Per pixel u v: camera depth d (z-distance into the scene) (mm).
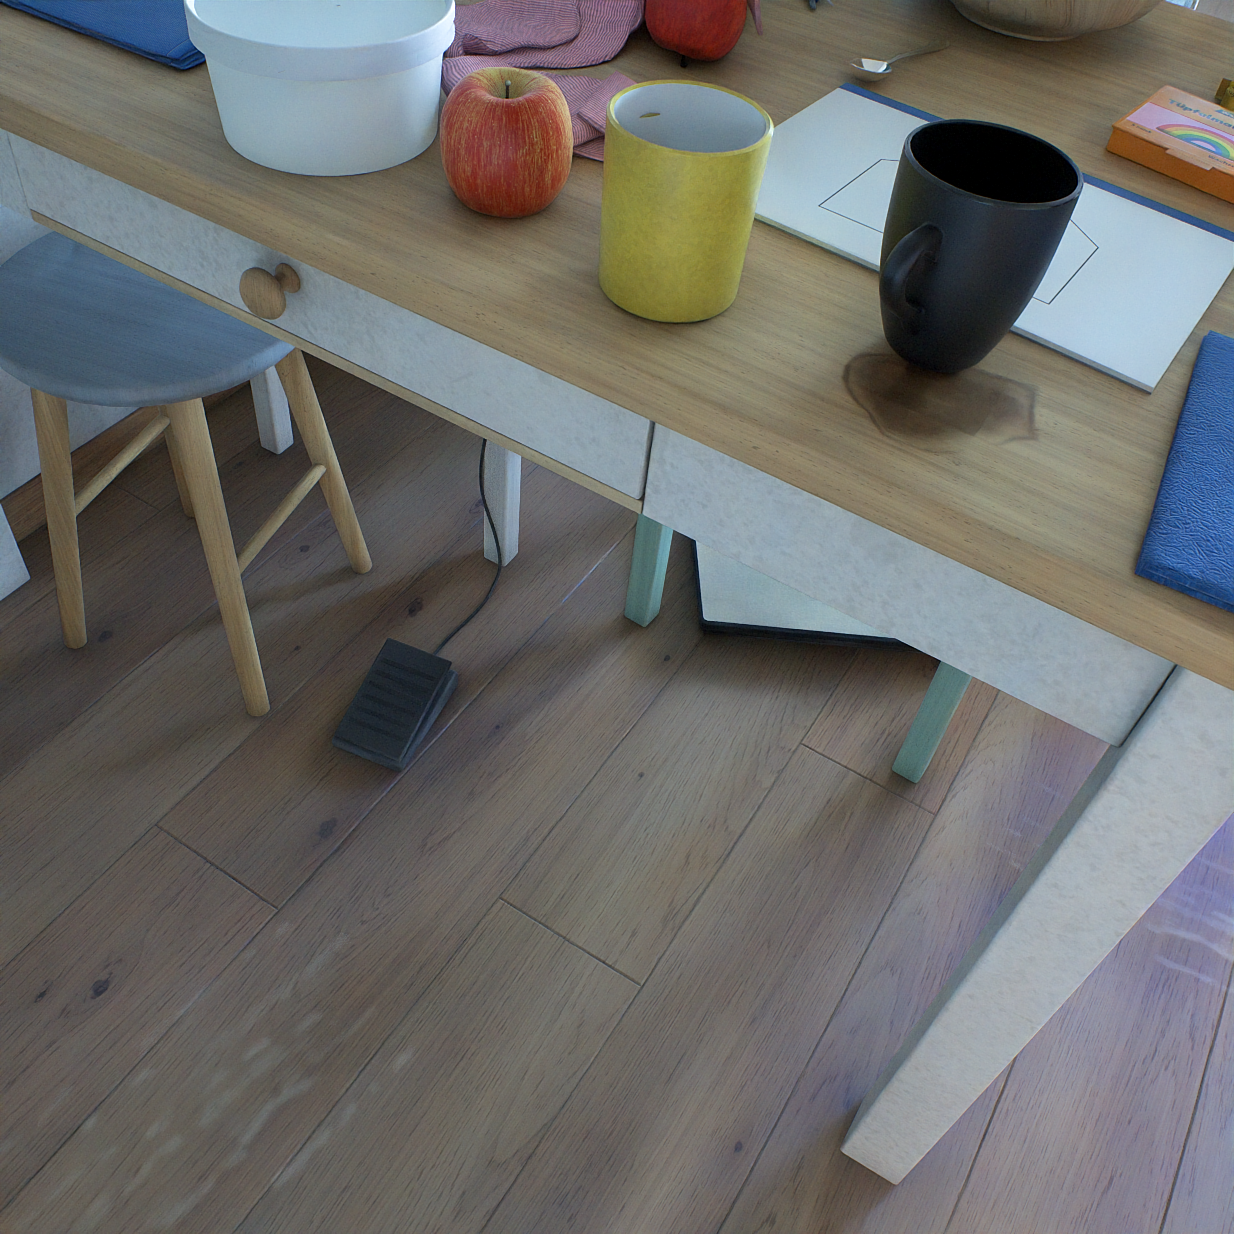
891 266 521
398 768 1287
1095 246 699
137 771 1266
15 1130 1007
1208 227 731
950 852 1289
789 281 648
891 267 521
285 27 641
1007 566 533
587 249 652
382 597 1467
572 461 705
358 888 1197
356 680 1376
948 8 962
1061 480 553
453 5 673
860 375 595
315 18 653
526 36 823
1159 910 1262
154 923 1150
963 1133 1082
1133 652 573
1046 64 900
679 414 584
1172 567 508
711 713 1390
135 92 735
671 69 825
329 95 643
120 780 1256
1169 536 522
